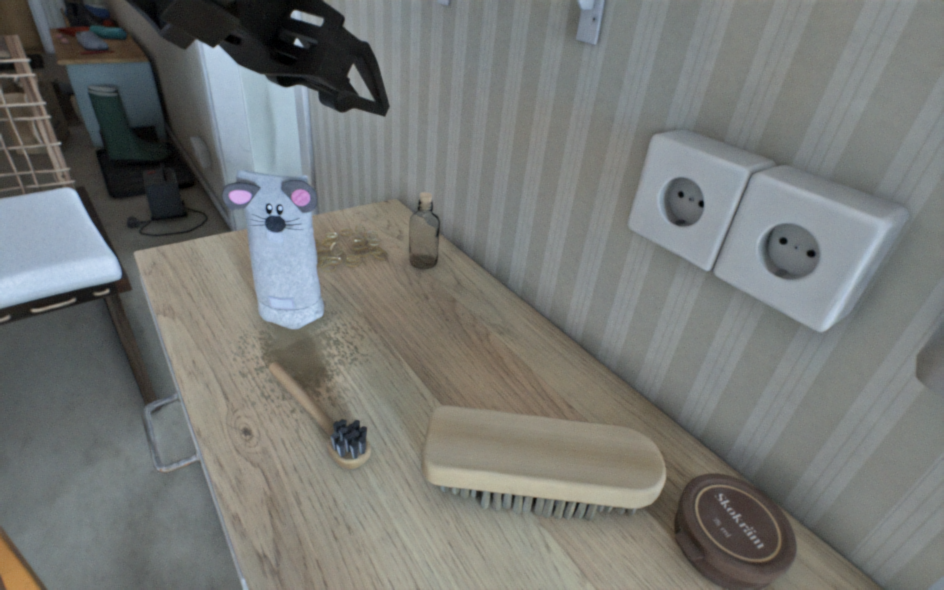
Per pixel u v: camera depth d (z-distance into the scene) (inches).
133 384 57.23
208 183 95.99
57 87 124.01
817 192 12.65
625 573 14.73
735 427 17.80
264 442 17.31
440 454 15.28
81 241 46.43
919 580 14.31
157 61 107.84
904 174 12.21
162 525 44.49
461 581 14.14
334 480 16.36
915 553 14.21
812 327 13.41
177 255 26.14
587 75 18.95
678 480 17.53
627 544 15.46
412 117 29.87
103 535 43.35
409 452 17.50
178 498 46.66
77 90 104.29
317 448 17.30
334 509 15.55
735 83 14.78
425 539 15.03
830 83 12.93
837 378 14.65
